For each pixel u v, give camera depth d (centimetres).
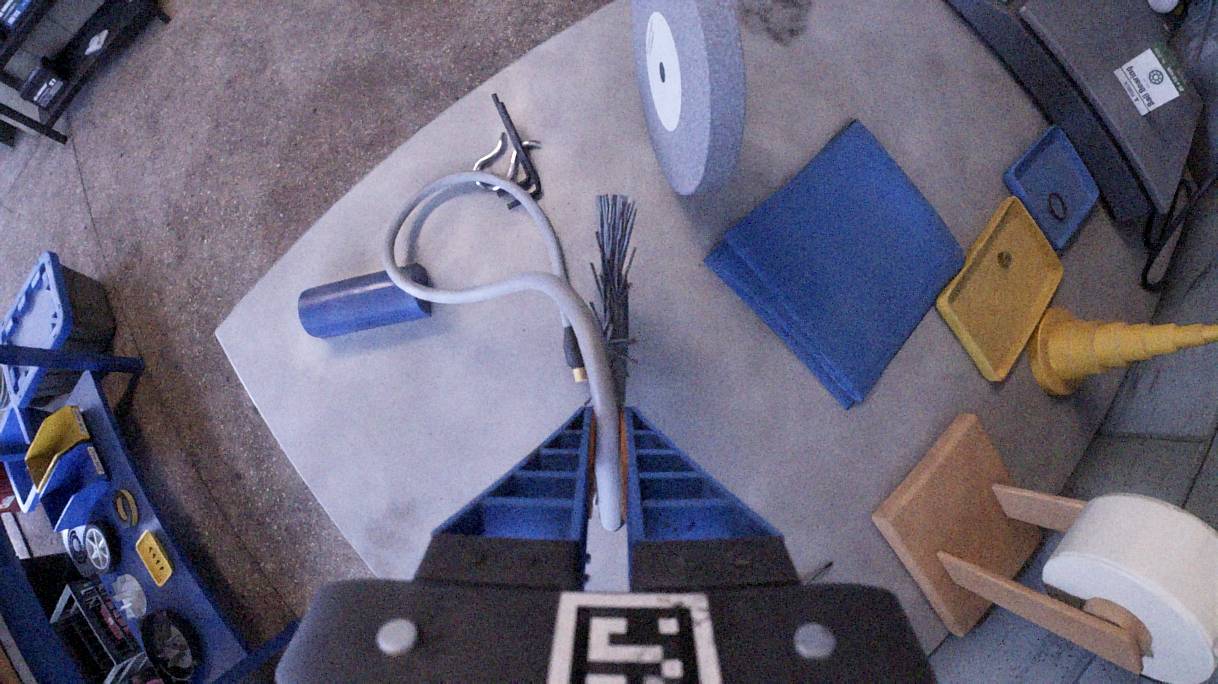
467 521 9.3
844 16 32.3
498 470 30.0
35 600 48.8
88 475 98.1
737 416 30.2
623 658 5.2
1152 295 30.8
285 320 30.6
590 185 31.2
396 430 30.1
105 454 99.0
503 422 30.2
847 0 32.5
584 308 15.0
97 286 118.7
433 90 125.9
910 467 29.9
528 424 30.2
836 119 31.6
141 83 128.5
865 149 29.3
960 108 31.8
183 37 129.7
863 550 29.5
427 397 30.3
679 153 25.1
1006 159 31.5
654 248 30.9
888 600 6.0
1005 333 30.2
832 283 30.1
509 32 127.2
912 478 28.6
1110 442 27.9
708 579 7.4
